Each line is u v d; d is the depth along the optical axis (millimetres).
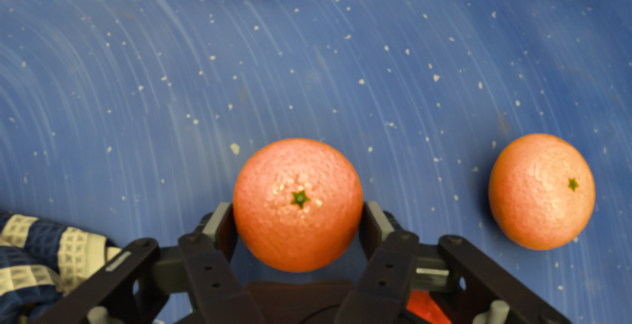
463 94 204
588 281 182
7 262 114
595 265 185
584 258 186
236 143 183
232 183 177
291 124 188
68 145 172
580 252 187
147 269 99
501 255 181
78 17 194
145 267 94
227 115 186
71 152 171
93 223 163
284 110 190
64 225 161
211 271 81
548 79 218
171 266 102
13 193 161
